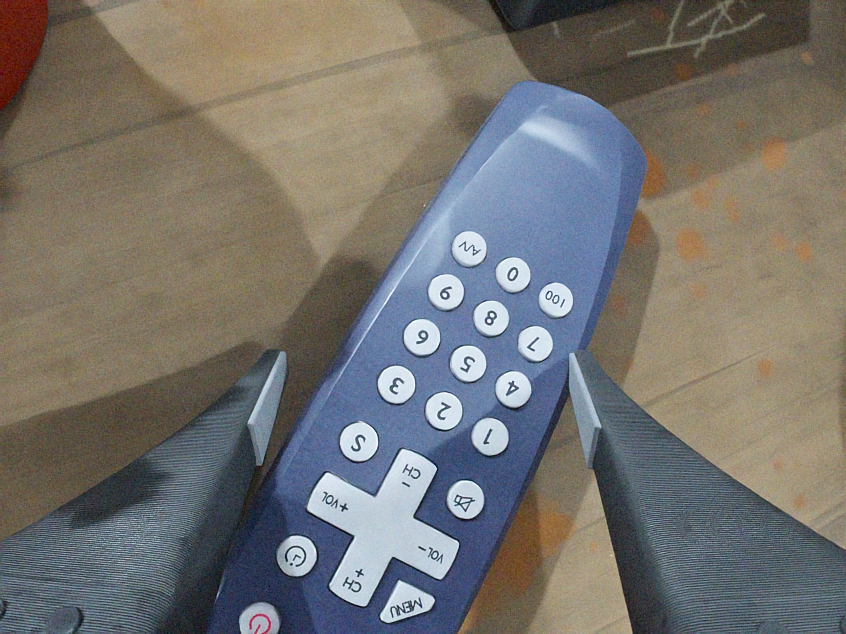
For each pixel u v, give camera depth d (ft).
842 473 0.531
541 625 0.468
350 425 0.389
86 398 0.448
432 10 0.551
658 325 0.528
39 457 0.435
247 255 0.486
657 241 0.542
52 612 0.240
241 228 0.489
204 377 0.464
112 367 0.455
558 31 0.567
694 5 0.598
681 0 0.596
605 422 0.354
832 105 0.605
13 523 0.424
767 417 0.529
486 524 0.396
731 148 0.573
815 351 0.548
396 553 0.378
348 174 0.510
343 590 0.368
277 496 0.376
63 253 0.464
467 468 0.401
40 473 0.434
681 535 0.271
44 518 0.290
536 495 0.486
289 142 0.508
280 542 0.378
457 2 0.556
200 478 0.317
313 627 0.364
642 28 0.583
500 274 0.426
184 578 0.268
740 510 0.283
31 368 0.446
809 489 0.523
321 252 0.495
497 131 0.457
